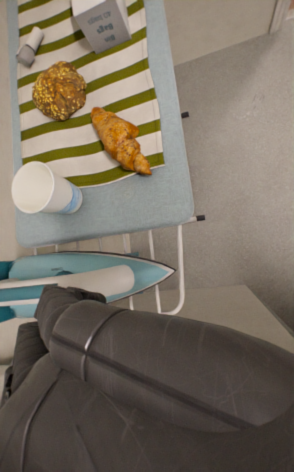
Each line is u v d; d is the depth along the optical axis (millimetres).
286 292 1063
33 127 464
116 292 293
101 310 60
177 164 367
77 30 455
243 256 1133
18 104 484
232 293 941
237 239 1149
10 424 52
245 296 855
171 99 382
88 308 61
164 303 906
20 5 510
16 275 368
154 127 384
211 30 1155
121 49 420
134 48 411
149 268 336
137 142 364
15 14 514
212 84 1265
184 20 1089
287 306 1057
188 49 1247
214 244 1179
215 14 1079
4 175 555
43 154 450
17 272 368
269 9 1086
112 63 422
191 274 1199
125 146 353
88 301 66
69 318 59
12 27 513
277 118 1148
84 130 426
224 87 1244
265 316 590
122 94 410
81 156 423
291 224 1084
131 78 407
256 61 1206
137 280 322
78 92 419
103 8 358
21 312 365
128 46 415
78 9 361
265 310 643
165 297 1035
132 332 52
